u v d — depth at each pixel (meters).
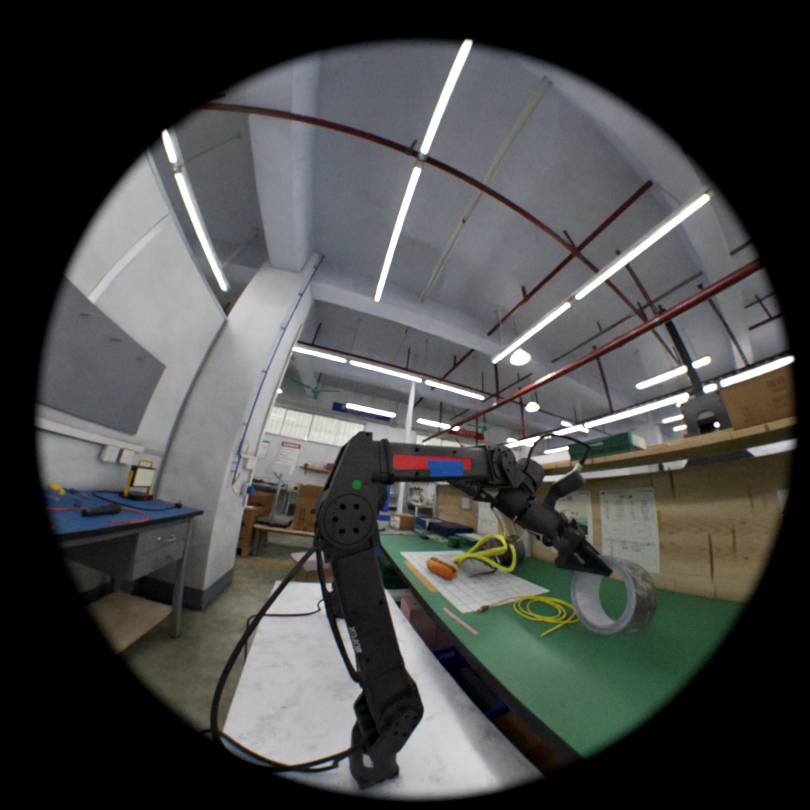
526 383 4.687
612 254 1.763
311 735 0.160
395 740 0.135
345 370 4.292
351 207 1.749
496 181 1.422
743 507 0.307
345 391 5.948
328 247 2.177
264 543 2.365
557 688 0.202
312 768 0.114
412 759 0.146
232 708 0.161
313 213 1.788
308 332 3.152
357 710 0.176
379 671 0.168
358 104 0.939
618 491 0.673
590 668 0.228
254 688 0.208
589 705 0.160
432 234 1.990
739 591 0.252
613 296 2.243
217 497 1.276
